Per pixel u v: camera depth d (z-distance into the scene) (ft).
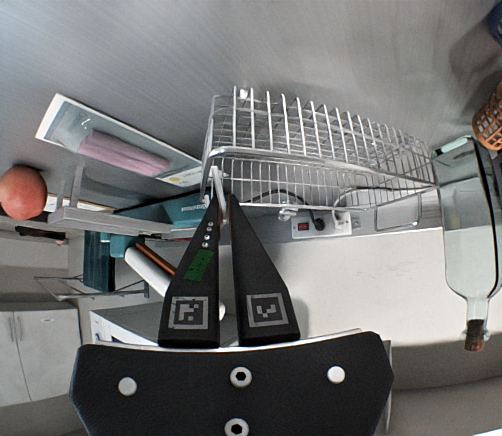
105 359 0.167
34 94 0.341
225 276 2.250
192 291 0.273
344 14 0.262
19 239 3.537
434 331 1.262
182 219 1.234
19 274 3.435
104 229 1.173
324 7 0.254
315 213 1.876
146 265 1.395
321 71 0.410
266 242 2.051
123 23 0.255
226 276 2.244
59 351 3.278
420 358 1.265
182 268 0.309
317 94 0.488
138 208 1.475
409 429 0.788
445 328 1.220
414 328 1.352
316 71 0.411
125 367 0.165
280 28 0.307
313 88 0.468
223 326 1.720
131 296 3.000
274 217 2.052
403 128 0.597
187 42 0.328
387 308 1.496
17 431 1.798
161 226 1.181
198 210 1.185
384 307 1.509
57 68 0.300
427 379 1.182
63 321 3.590
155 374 0.166
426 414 0.858
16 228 2.534
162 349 0.219
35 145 0.560
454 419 0.684
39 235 3.042
